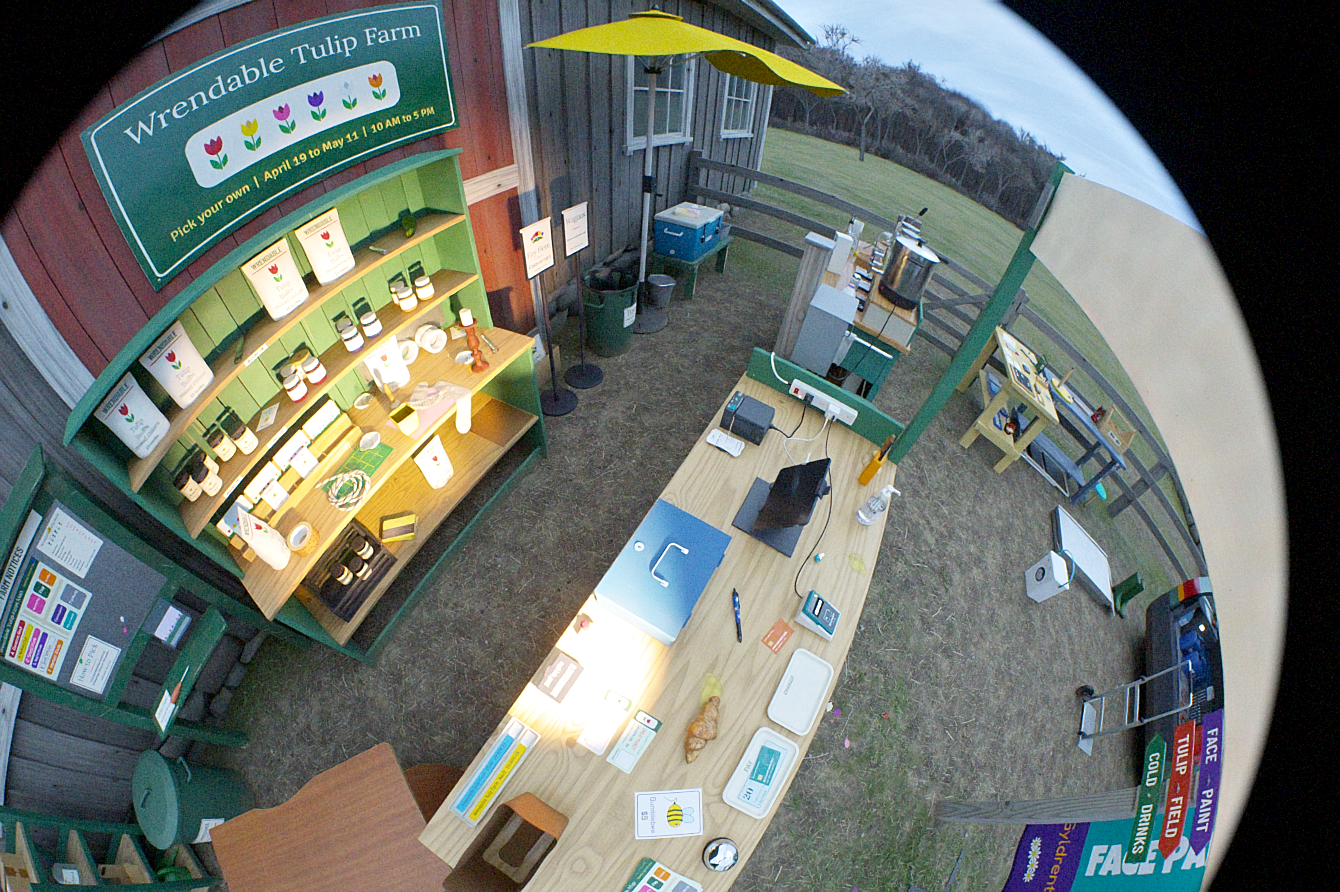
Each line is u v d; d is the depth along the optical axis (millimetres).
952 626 1860
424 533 1770
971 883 1195
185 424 731
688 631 991
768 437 1259
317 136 716
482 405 2109
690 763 857
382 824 927
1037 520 2181
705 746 872
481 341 1635
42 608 467
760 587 1036
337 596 1636
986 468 2389
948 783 1480
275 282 798
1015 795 1369
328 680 1807
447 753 1676
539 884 739
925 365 2931
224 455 989
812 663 942
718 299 3179
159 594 962
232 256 641
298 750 1639
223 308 780
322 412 1284
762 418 1179
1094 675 1583
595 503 2221
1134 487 1807
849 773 1580
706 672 947
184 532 861
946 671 1751
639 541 999
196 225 595
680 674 947
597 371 2671
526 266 1616
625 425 2465
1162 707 937
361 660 1702
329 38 375
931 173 32585
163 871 932
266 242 641
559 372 2693
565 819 770
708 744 874
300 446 1261
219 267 615
